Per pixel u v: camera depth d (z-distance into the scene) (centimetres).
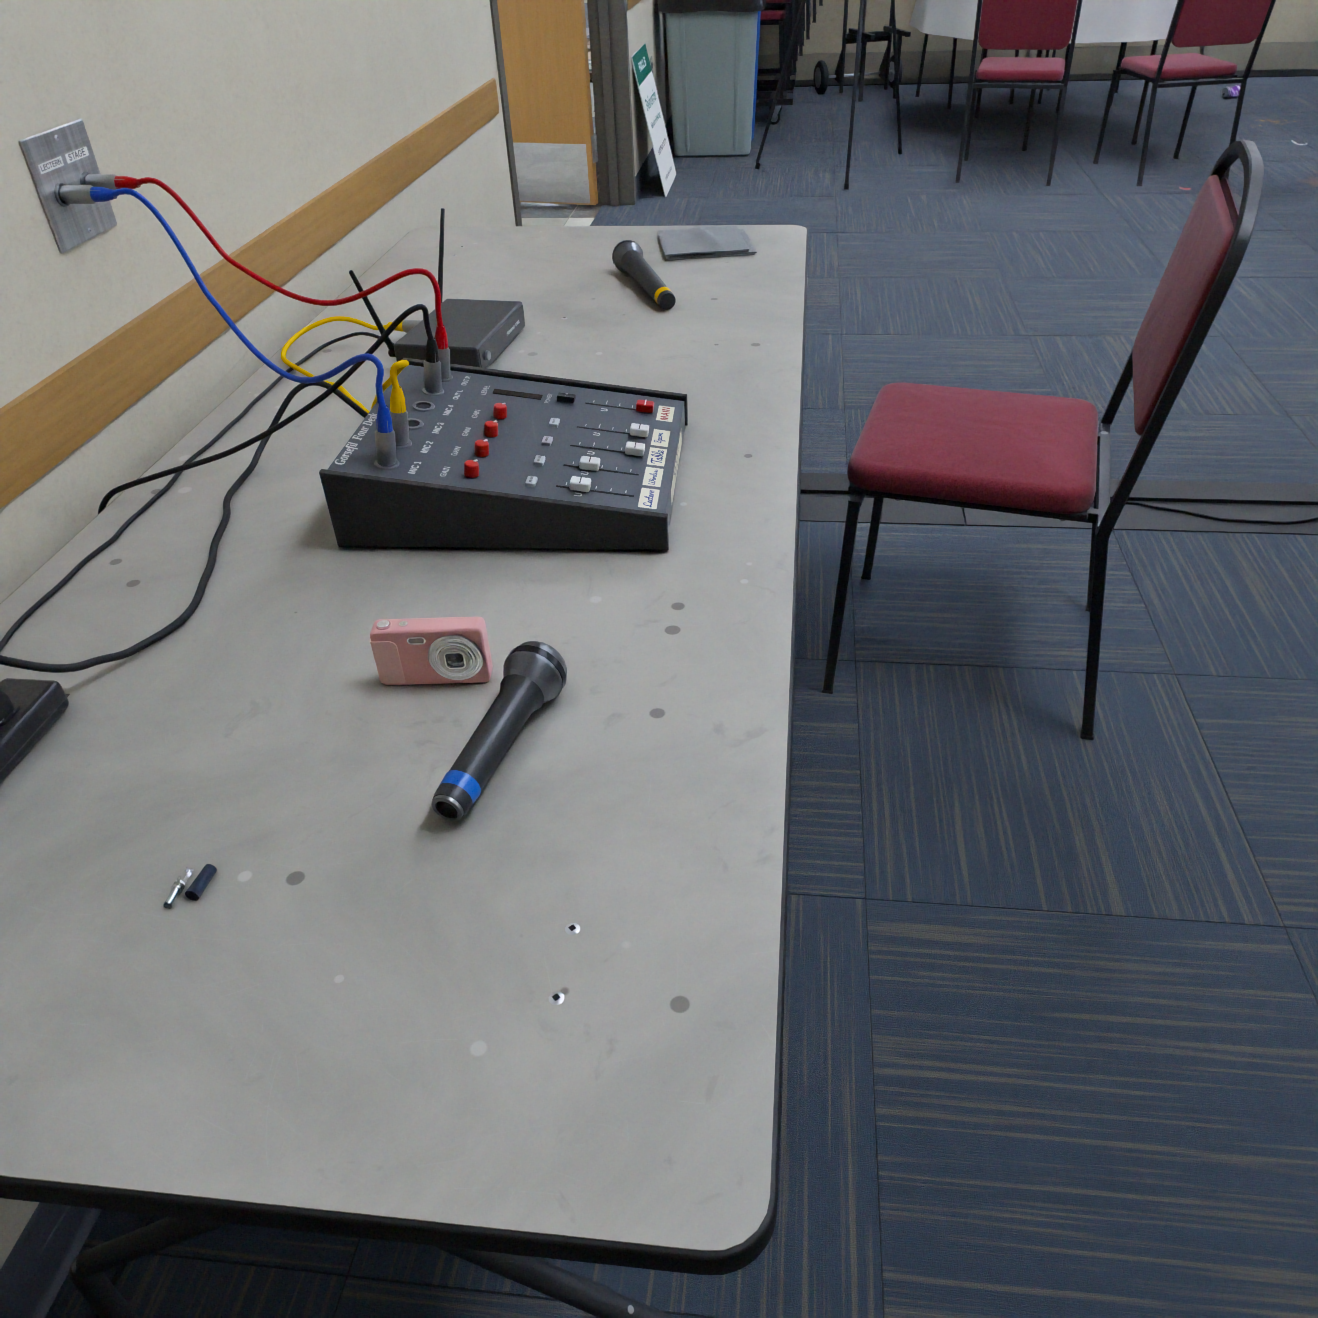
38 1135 57.4
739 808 75.3
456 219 246.6
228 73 147.5
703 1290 118.5
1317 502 251.8
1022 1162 128.7
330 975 65.1
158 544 108.6
